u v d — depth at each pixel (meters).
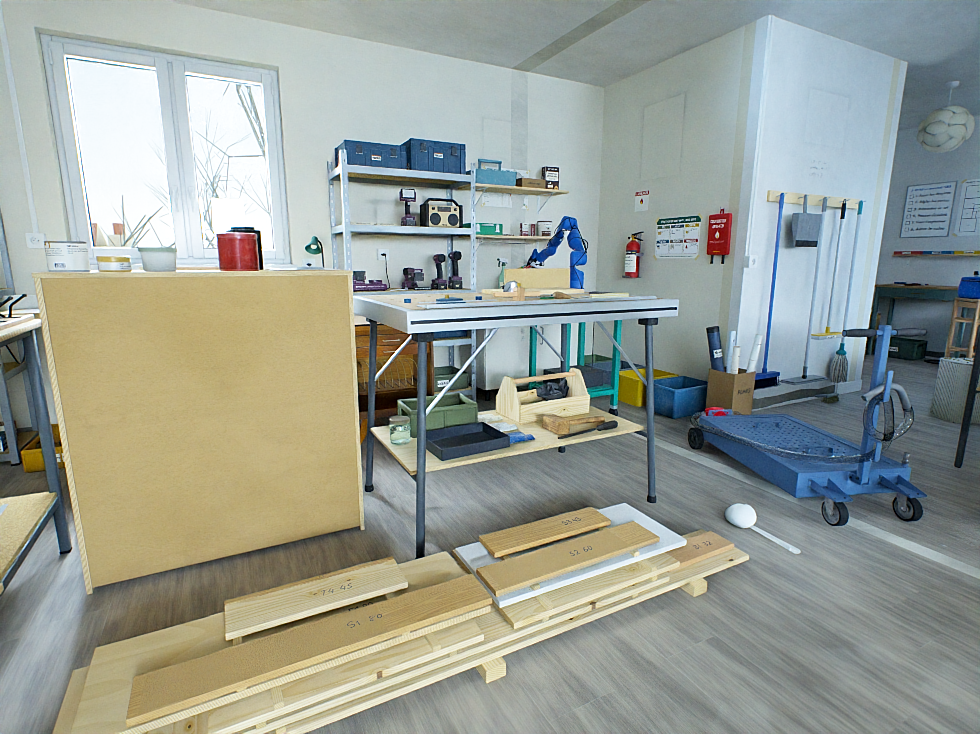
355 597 1.367
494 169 4.078
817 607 1.609
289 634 1.228
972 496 2.375
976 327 4.705
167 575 1.760
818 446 2.397
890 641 1.467
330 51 3.396
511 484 2.484
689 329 3.838
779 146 3.350
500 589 1.398
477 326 1.713
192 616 1.559
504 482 2.506
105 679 1.135
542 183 4.065
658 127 3.928
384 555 1.884
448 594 1.377
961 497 2.364
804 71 3.335
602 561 1.562
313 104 3.404
